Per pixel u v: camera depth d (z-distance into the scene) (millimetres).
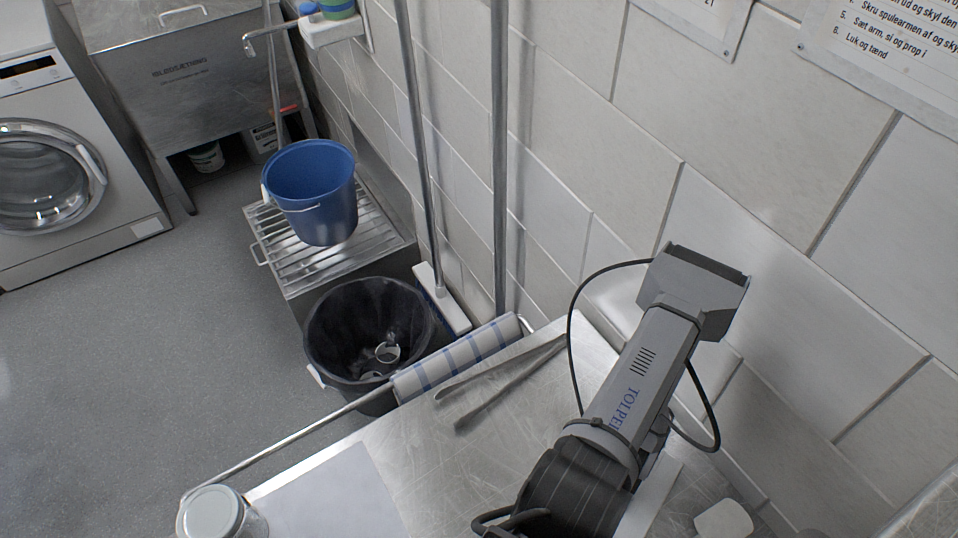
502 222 1113
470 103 1115
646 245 803
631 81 687
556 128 879
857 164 486
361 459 870
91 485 1708
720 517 805
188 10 1993
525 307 1327
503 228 1128
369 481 849
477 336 1012
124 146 2108
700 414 867
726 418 812
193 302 2131
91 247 2218
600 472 357
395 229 2008
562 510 336
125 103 1978
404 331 1888
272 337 2030
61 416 1849
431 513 819
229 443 1785
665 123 667
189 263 2251
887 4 412
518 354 960
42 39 1722
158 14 1978
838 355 590
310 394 1888
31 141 1827
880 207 484
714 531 792
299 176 1968
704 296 490
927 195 447
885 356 542
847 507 674
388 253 1923
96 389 1909
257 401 1874
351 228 1955
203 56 2013
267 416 1841
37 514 1657
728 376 769
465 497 833
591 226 912
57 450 1777
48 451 1775
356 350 1931
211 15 1969
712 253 691
